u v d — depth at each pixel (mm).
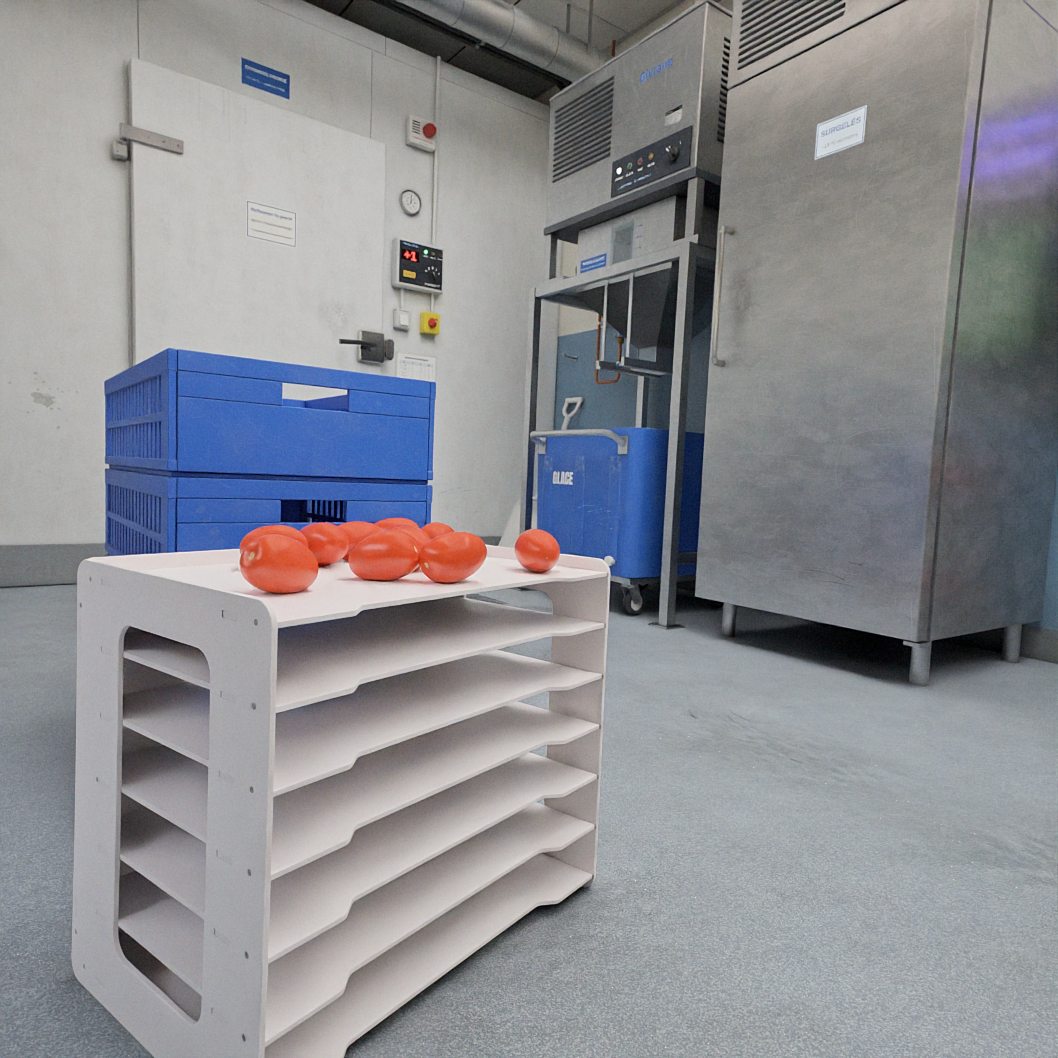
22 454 2825
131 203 2935
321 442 1118
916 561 1862
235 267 3128
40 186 2795
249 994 559
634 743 1436
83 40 2841
